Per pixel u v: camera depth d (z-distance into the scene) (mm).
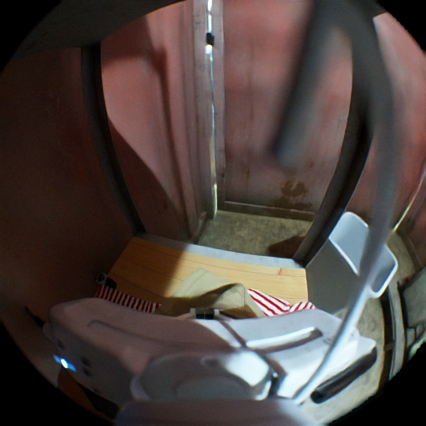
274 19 423
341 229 629
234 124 927
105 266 315
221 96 808
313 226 237
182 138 677
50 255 166
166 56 412
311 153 878
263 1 348
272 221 1244
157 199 550
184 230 924
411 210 681
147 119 411
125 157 384
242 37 562
